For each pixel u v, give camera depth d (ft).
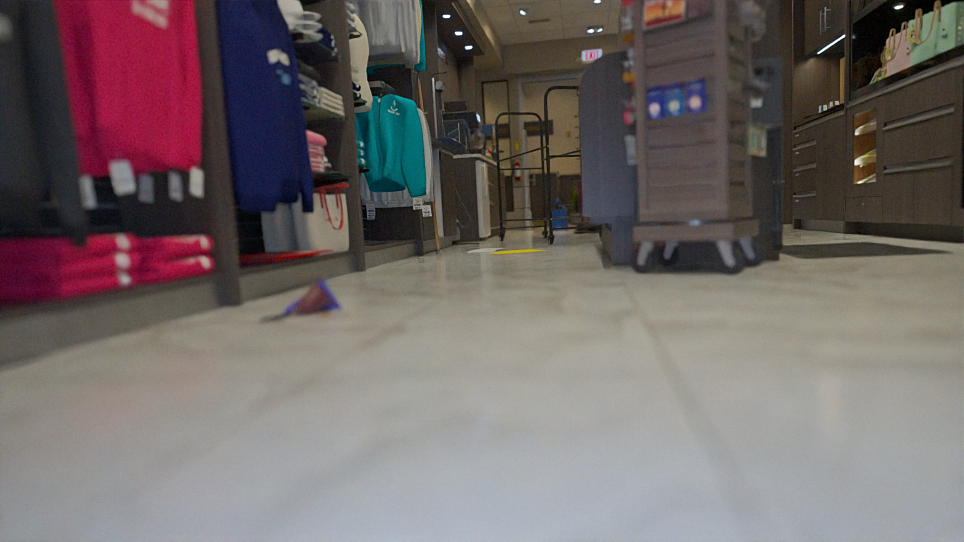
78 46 5.213
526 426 2.530
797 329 4.120
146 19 5.644
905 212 11.356
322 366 3.793
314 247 9.581
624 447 2.253
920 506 1.716
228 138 7.015
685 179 7.555
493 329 4.711
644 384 3.037
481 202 20.874
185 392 3.355
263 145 7.038
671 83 7.195
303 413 2.867
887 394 2.687
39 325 4.559
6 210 3.955
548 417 2.627
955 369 3.006
